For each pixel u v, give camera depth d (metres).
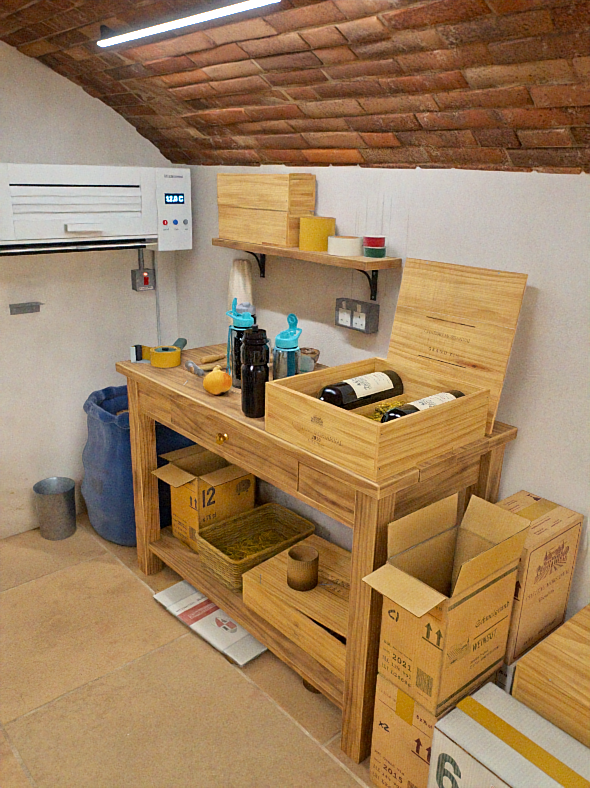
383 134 1.722
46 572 2.398
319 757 1.669
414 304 1.810
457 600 1.313
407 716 1.460
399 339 1.849
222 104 2.005
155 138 2.513
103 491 2.495
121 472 2.443
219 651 2.021
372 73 1.499
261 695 1.861
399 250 1.889
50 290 2.475
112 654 2.002
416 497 1.566
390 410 1.498
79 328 2.591
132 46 1.862
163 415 2.070
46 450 2.631
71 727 1.737
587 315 1.517
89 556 2.504
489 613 1.420
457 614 1.329
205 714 1.791
